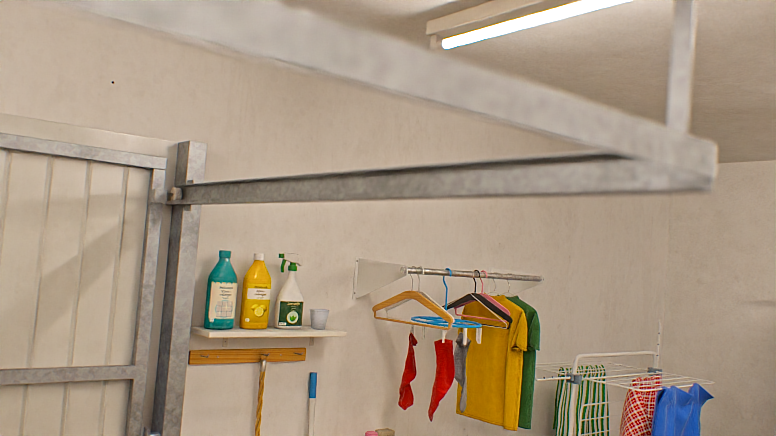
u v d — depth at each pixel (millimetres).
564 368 3343
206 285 2447
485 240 3309
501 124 3373
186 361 2288
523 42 2177
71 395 2158
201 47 2431
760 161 3921
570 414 3084
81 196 2173
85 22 2194
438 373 2600
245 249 2539
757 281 3873
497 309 2742
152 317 2318
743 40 2008
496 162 1209
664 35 2017
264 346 2588
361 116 2857
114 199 2235
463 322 2840
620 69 2383
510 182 1204
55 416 2130
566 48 2203
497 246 3360
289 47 528
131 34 2282
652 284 4198
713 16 1845
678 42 990
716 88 2525
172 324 2262
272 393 2610
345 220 2811
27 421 2082
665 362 4241
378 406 2919
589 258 3811
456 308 2973
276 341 2619
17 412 2065
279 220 2625
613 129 786
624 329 4019
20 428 2068
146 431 2226
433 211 3104
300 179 1737
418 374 3054
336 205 2783
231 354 2489
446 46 2004
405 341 3008
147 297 2259
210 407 2458
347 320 2819
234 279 2390
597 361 3739
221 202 1995
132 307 2272
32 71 2101
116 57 2253
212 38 490
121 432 2252
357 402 2852
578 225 3749
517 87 687
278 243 2622
